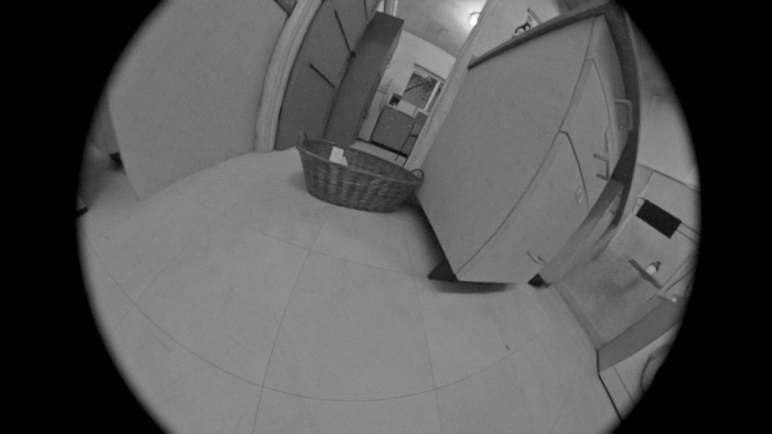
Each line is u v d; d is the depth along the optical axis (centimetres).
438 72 239.4
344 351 18.4
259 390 7.2
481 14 27.4
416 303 33.0
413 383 16.3
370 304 28.6
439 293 38.4
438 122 64.5
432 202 54.8
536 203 20.1
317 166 42.9
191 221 18.2
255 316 15.8
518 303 45.5
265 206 37.2
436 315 31.5
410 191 62.4
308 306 22.6
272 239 30.2
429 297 36.0
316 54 54.0
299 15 25.2
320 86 85.5
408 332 25.7
